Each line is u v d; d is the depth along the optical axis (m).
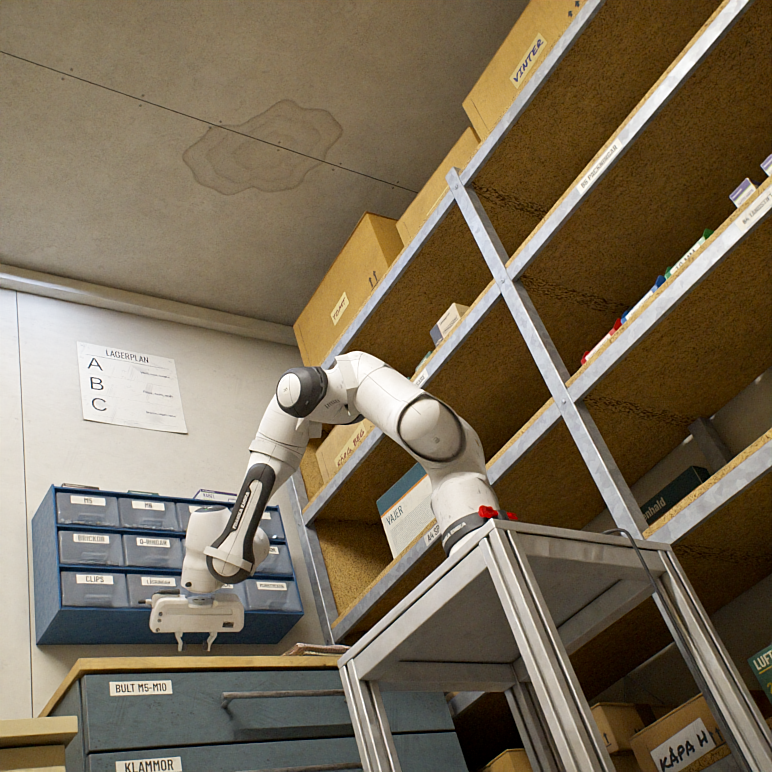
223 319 3.182
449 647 1.620
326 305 2.917
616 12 2.134
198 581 2.076
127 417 2.727
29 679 2.093
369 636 1.519
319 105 2.698
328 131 2.773
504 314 2.285
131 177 2.716
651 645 2.155
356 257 2.804
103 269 2.942
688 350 1.953
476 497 1.637
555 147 2.384
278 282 3.178
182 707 1.700
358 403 1.867
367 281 2.731
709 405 2.142
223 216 2.907
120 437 2.668
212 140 2.693
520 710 1.716
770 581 2.028
